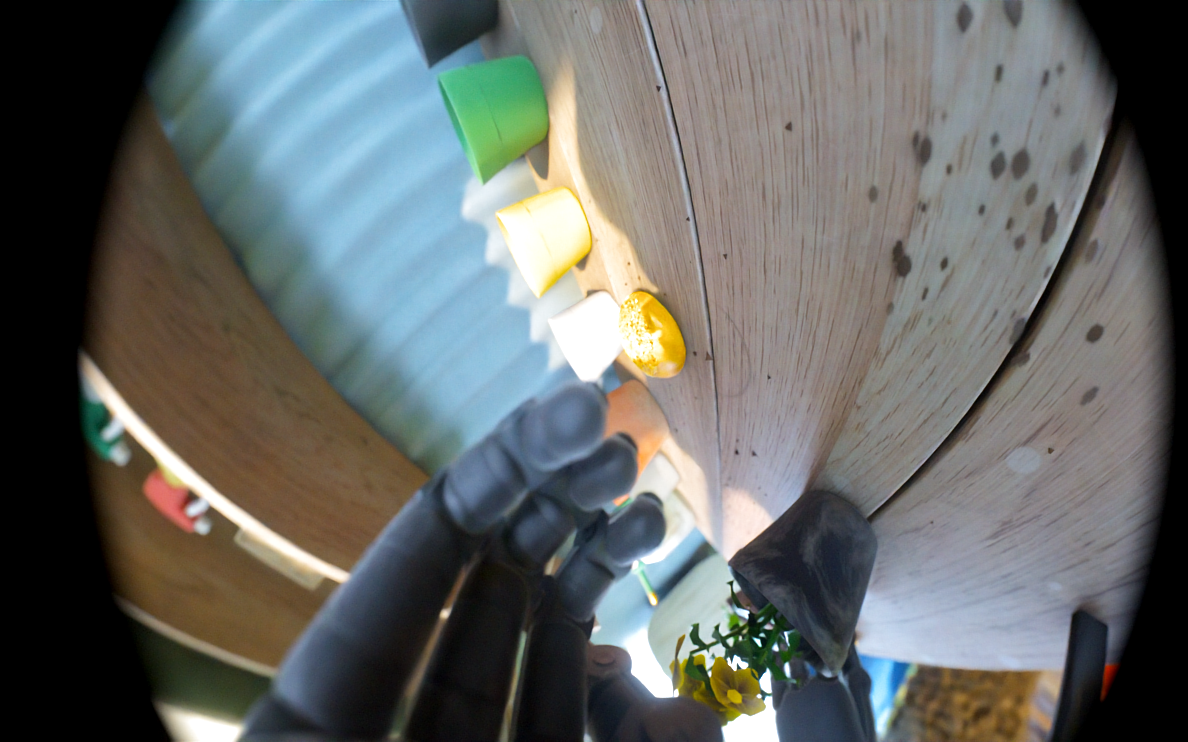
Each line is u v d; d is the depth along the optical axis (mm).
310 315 176
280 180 102
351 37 88
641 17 62
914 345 51
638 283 204
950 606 51
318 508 125
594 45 86
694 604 1205
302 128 97
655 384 310
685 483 478
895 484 75
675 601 1258
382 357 247
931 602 63
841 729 65
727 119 69
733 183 84
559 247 207
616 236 190
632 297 190
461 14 92
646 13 60
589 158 155
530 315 369
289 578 150
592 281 305
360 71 116
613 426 319
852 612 71
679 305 170
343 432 196
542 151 209
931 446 54
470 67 108
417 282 257
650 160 112
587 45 88
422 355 289
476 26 109
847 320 72
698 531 1332
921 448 59
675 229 130
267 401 106
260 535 66
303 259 153
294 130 93
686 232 124
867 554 86
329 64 88
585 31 82
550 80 128
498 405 381
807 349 95
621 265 212
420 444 317
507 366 367
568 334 246
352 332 217
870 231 50
